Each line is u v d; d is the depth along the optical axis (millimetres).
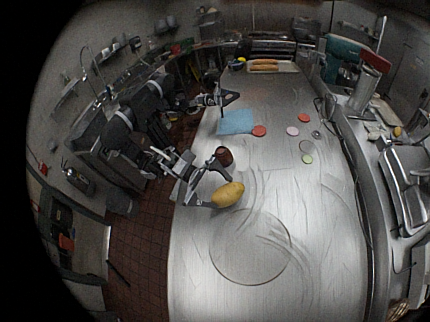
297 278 313
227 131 663
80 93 600
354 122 703
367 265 293
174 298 250
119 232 1040
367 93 620
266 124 689
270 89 892
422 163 370
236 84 950
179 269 323
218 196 376
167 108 628
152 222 1189
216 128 684
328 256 344
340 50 816
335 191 477
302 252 364
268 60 1148
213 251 372
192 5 1651
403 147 431
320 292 271
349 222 402
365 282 252
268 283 310
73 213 932
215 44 2059
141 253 955
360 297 218
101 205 997
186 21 1958
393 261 259
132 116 354
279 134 648
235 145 617
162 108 486
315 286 288
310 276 312
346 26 1902
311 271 322
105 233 969
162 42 1955
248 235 406
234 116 726
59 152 393
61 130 405
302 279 309
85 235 812
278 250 374
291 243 384
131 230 1092
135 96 339
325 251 356
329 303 237
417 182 295
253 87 913
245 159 574
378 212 347
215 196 380
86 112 756
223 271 334
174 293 263
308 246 373
